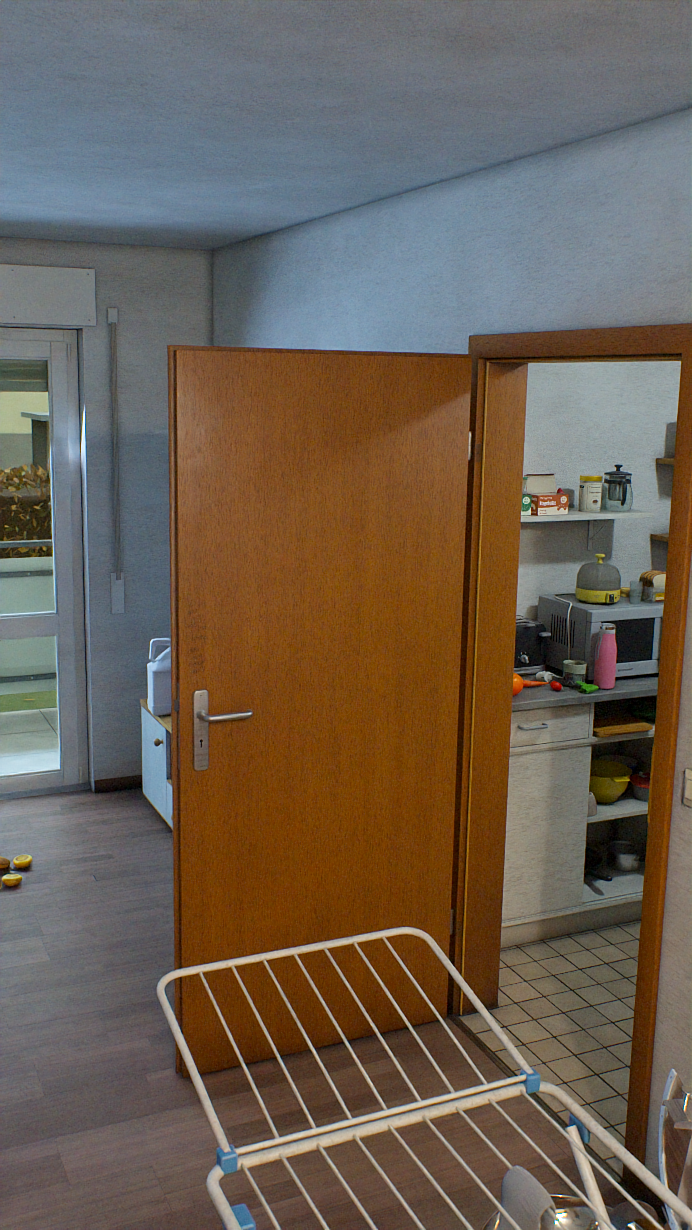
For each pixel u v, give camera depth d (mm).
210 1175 1534
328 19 1907
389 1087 3279
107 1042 3475
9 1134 3045
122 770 5608
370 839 3398
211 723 3128
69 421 5304
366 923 3446
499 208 3151
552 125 2650
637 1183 2848
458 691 3427
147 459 5379
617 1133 3095
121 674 5517
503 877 3625
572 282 2878
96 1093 3227
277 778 3239
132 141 2915
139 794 5557
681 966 2670
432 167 3190
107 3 1847
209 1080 3296
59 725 5533
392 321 3758
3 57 2170
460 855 3557
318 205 3911
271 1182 2881
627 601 4251
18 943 4073
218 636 3091
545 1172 2936
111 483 5332
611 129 2680
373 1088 1690
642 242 2632
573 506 4394
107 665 5482
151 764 5231
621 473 4264
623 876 4432
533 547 4355
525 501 4081
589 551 4462
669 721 2630
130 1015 3625
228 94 2419
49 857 4808
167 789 5012
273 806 3250
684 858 2636
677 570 2573
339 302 4114
